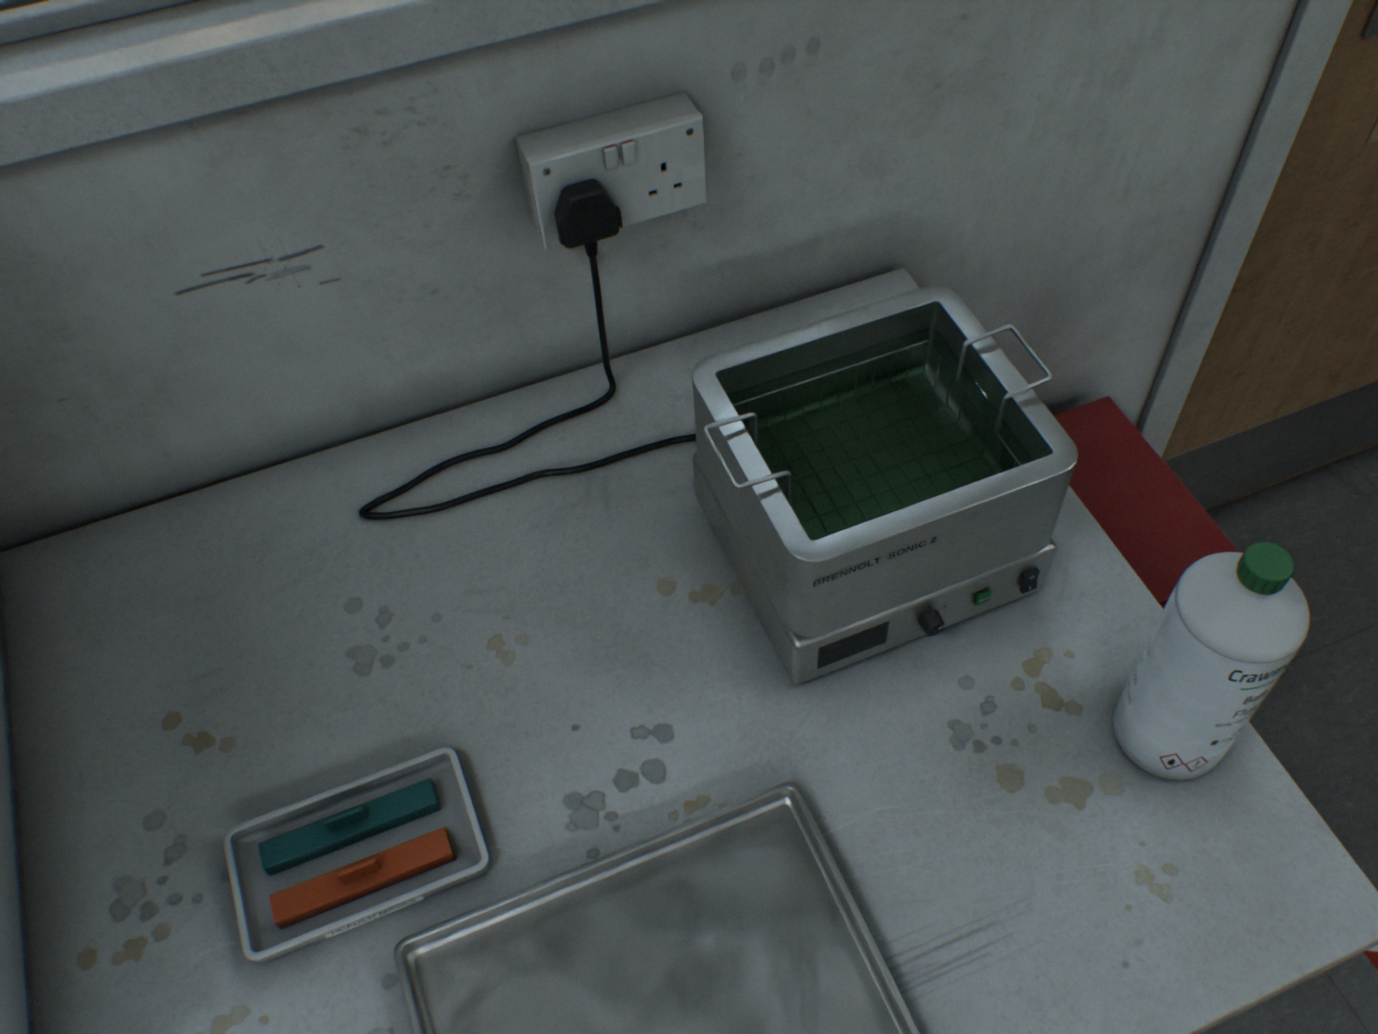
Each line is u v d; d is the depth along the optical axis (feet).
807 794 2.967
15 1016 2.606
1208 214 4.607
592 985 2.699
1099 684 3.130
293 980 2.729
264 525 3.494
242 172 2.923
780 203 3.693
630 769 3.017
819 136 3.556
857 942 2.741
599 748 3.053
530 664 3.201
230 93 2.727
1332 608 6.314
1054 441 2.871
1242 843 2.870
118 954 2.772
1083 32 3.661
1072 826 2.904
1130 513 4.754
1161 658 2.686
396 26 2.763
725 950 2.738
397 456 3.637
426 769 3.012
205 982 2.731
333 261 3.214
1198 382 5.558
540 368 3.813
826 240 3.892
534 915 2.795
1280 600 2.481
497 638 3.251
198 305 3.151
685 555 3.399
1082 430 5.012
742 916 2.783
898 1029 2.629
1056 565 3.352
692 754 3.037
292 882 2.854
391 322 3.443
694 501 3.512
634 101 3.213
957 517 2.778
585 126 3.164
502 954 2.744
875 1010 2.654
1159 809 2.925
